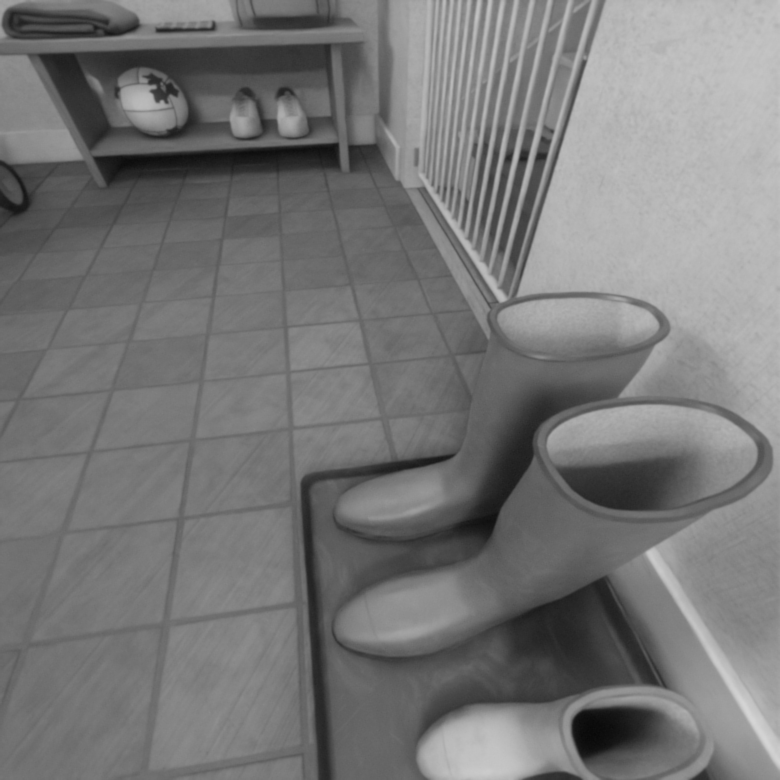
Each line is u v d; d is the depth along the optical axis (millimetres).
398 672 514
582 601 566
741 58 326
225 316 1007
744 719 399
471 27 1177
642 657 506
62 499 681
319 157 1730
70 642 542
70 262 1181
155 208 1414
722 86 344
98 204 1441
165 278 1120
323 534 632
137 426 781
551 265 638
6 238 1279
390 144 1543
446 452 736
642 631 530
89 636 548
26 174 1630
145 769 460
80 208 1417
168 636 547
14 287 1098
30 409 811
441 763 422
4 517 660
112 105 1606
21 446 752
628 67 436
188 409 808
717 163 358
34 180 1589
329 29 1291
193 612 565
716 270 374
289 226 1319
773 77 307
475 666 517
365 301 1043
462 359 897
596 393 387
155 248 1231
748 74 323
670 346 438
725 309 372
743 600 400
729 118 342
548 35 1197
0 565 610
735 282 359
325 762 453
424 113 1289
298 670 520
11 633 550
